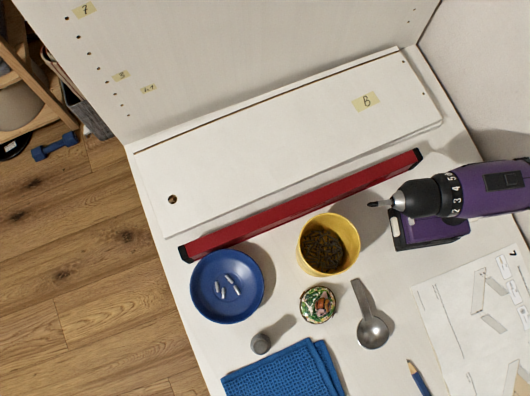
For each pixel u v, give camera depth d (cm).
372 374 57.6
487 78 61.4
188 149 63.8
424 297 60.7
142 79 52.8
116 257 140.6
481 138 68.8
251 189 62.2
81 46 42.4
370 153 66.7
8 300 134.9
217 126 65.0
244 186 62.3
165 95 58.6
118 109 56.8
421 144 68.2
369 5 56.9
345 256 60.2
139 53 47.7
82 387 127.5
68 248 141.0
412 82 68.2
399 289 61.2
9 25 119.8
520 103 56.4
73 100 133.1
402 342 59.0
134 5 40.3
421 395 56.7
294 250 62.7
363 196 65.3
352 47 66.8
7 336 131.2
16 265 138.6
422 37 74.0
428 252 62.9
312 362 56.8
